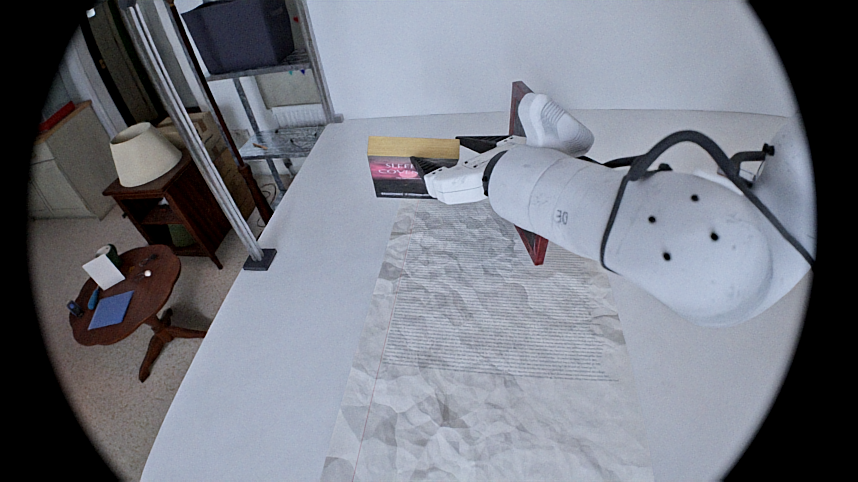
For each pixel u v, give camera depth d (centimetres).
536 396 50.5
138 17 42.2
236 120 231.9
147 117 379.0
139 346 155.9
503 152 33.2
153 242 178.0
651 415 46.0
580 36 101.0
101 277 126.8
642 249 17.2
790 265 15.9
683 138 16.9
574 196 23.3
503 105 119.2
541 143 29.4
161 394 137.0
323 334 62.0
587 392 49.9
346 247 78.0
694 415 44.8
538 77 111.3
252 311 67.1
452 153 47.4
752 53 94.6
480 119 117.8
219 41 143.3
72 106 210.3
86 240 224.7
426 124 118.8
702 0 87.8
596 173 23.3
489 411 49.7
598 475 41.5
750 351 49.9
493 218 80.4
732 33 92.1
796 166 13.6
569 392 50.3
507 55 107.5
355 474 44.8
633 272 17.7
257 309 67.4
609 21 96.9
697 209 15.3
